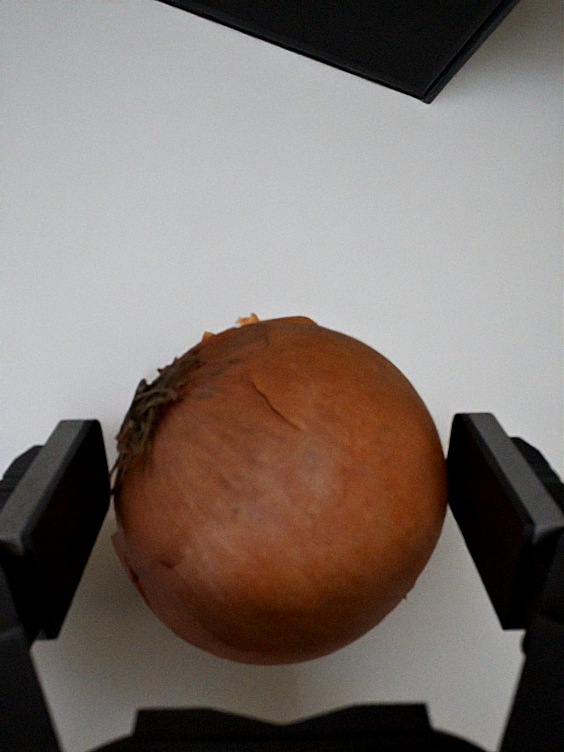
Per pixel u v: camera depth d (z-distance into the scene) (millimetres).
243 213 188
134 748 57
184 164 185
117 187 176
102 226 171
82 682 145
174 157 184
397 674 172
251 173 192
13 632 63
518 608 93
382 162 212
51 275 163
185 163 185
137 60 187
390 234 206
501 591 96
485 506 102
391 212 208
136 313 169
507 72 244
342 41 200
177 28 195
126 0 191
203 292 178
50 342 159
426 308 204
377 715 61
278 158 197
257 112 198
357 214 203
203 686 154
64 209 169
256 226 189
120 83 183
